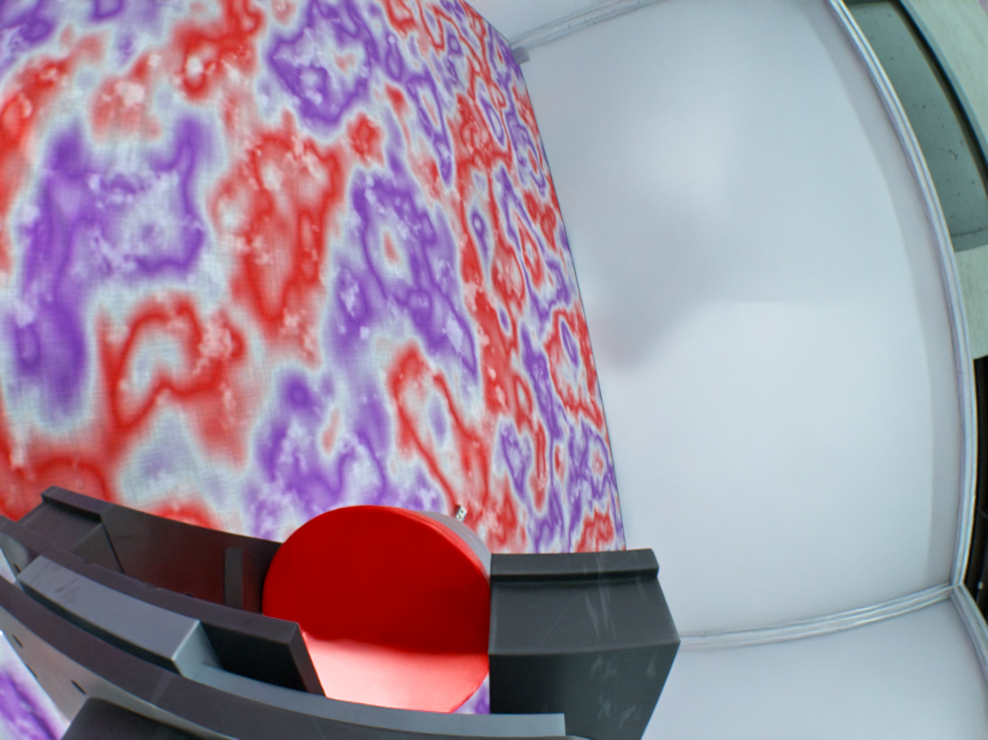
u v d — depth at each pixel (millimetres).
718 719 544
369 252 420
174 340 247
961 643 359
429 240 507
